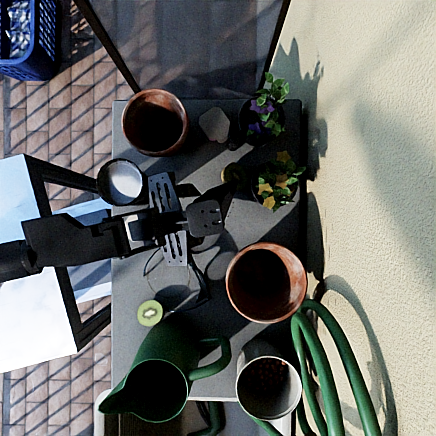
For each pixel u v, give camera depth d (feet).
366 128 1.223
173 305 2.065
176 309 2.065
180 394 1.738
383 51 1.102
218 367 1.510
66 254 1.111
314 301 1.473
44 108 5.066
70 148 5.065
